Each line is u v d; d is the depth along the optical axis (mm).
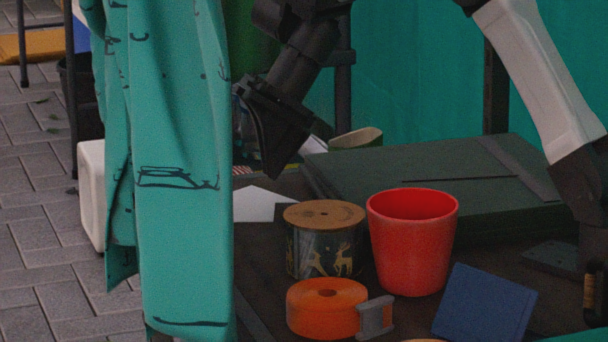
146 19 1448
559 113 1732
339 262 1760
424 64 3570
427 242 1692
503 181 1969
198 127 1459
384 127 3974
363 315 1616
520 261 1821
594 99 2858
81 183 3817
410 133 3724
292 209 1801
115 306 3441
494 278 1580
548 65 1740
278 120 1980
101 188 3650
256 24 2021
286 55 1970
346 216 1777
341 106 3591
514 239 1882
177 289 1486
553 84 1734
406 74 3716
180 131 1461
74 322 3362
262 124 1963
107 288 1744
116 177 1672
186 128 1463
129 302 3461
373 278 1778
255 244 1883
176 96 1463
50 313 3409
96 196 3653
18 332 3314
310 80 1976
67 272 3632
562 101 1731
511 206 1881
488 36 1770
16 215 3999
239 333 1681
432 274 1716
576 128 1722
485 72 2245
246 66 3410
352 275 1776
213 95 1383
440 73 3509
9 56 5446
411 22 3642
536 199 1904
